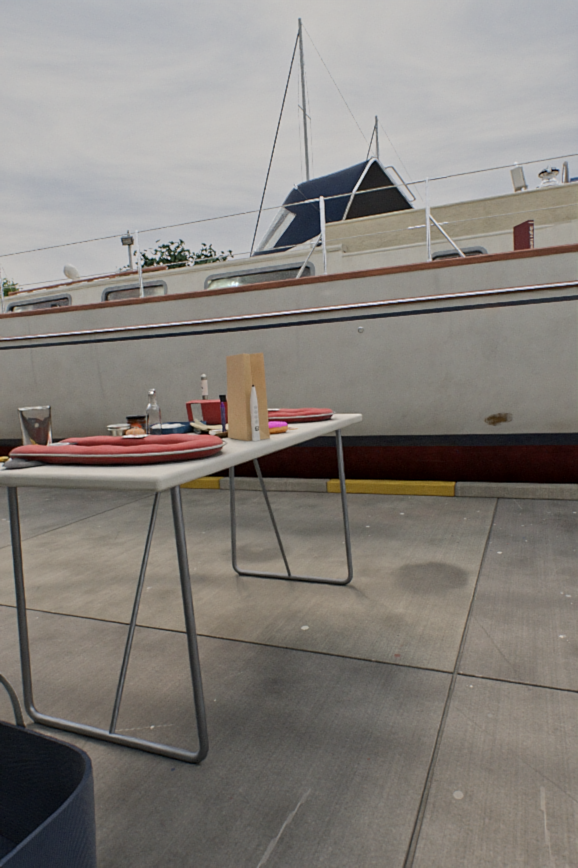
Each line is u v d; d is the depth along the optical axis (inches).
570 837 43.24
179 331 181.92
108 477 46.74
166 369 186.32
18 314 209.24
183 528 51.45
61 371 204.74
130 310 188.37
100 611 91.84
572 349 141.03
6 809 46.27
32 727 61.32
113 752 56.36
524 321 143.55
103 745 57.55
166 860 43.27
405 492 163.11
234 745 56.37
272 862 42.54
